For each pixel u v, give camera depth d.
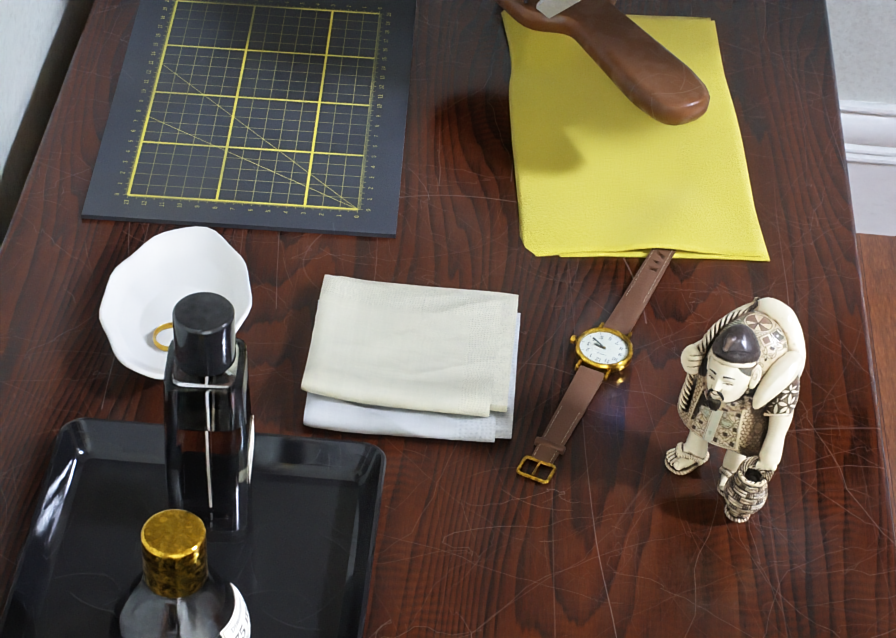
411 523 0.947
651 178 1.155
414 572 0.925
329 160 1.150
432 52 1.243
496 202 1.134
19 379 1.006
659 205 1.133
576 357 1.041
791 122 1.208
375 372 1.006
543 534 0.947
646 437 0.999
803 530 0.958
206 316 0.846
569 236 1.110
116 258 1.079
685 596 0.923
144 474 0.956
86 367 1.015
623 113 1.201
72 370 1.013
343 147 1.160
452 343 1.031
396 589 0.916
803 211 1.143
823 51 1.267
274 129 1.169
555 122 1.191
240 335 1.039
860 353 1.055
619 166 1.162
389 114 1.186
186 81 1.200
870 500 0.975
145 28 1.240
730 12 1.295
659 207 1.132
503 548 0.939
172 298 1.050
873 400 1.029
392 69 1.221
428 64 1.233
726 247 1.111
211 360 0.851
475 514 0.954
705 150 1.176
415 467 0.975
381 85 1.208
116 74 1.207
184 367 0.856
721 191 1.148
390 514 0.951
